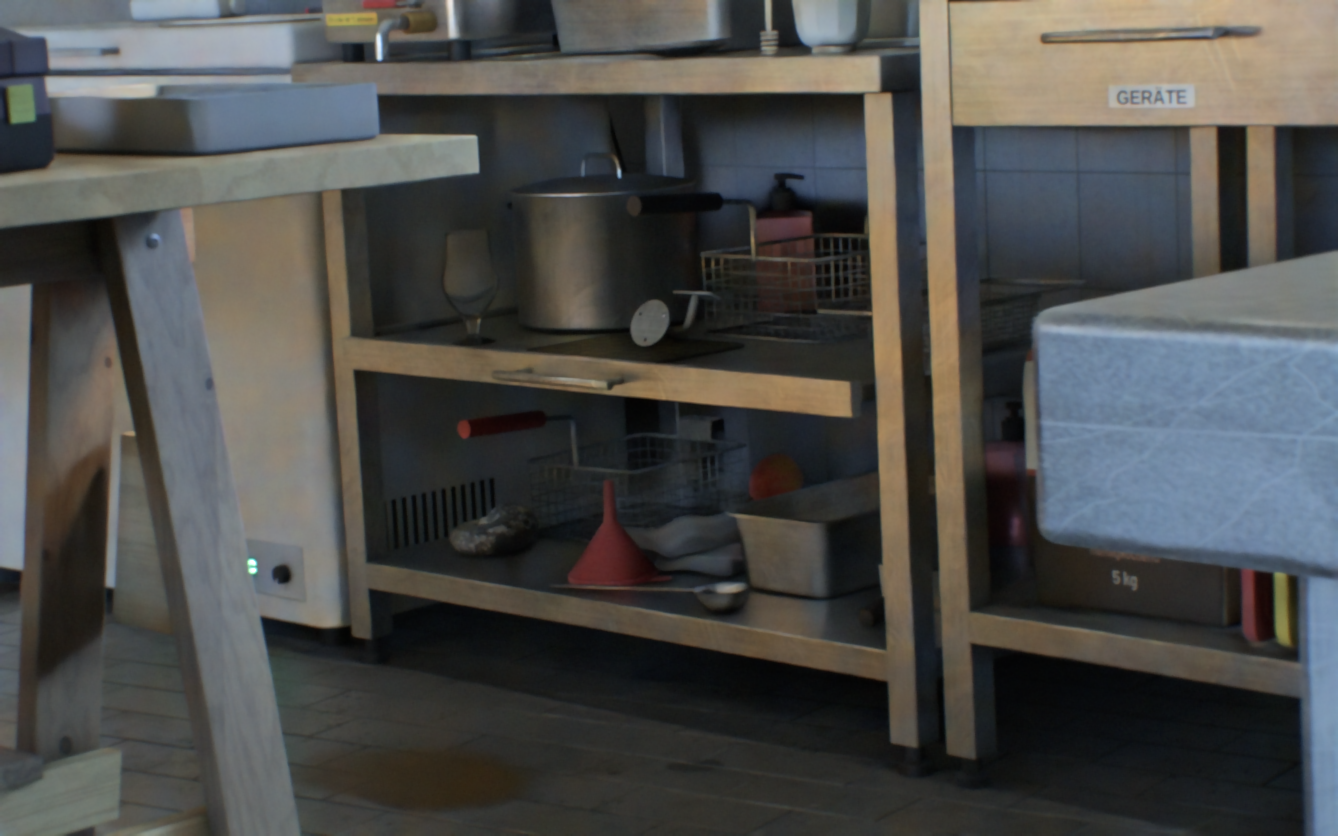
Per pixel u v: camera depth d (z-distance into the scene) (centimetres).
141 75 411.0
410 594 384.2
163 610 236.1
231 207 397.8
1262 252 355.5
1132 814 309.8
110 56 411.5
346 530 391.8
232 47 391.9
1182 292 49.5
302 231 388.8
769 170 421.7
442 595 379.6
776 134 419.7
